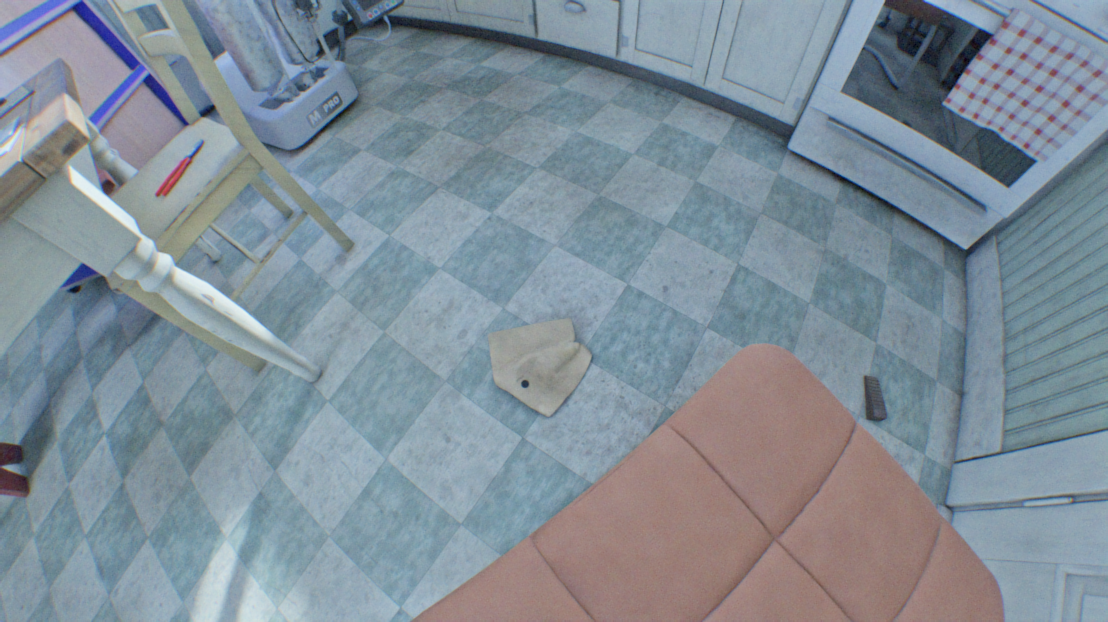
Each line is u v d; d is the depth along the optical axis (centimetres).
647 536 29.3
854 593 25.7
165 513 67.4
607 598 27.3
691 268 99.8
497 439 80.1
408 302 96.6
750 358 38.4
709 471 32.4
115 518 64.8
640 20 115.8
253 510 70.2
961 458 69.0
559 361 83.6
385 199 115.1
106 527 63.3
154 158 66.6
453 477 76.1
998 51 52.9
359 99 147.8
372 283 99.8
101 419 78.2
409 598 63.7
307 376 82.6
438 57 161.9
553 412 82.8
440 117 135.5
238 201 120.7
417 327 93.1
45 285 28.1
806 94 104.4
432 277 100.1
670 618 26.2
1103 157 51.4
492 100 139.5
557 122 130.7
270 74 108.4
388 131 133.4
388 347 90.6
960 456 69.7
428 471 76.6
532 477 76.2
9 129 24.3
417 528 70.8
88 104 82.5
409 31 182.4
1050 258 62.9
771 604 26.0
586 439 79.9
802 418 34.0
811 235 105.2
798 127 109.1
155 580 59.0
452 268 101.3
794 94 105.3
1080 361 46.7
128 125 100.2
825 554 27.7
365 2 124.5
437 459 77.9
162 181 61.2
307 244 107.7
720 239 104.3
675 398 83.6
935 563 26.2
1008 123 60.8
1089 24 39.6
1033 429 52.4
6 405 77.9
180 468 73.5
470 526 71.3
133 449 74.7
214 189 61.3
